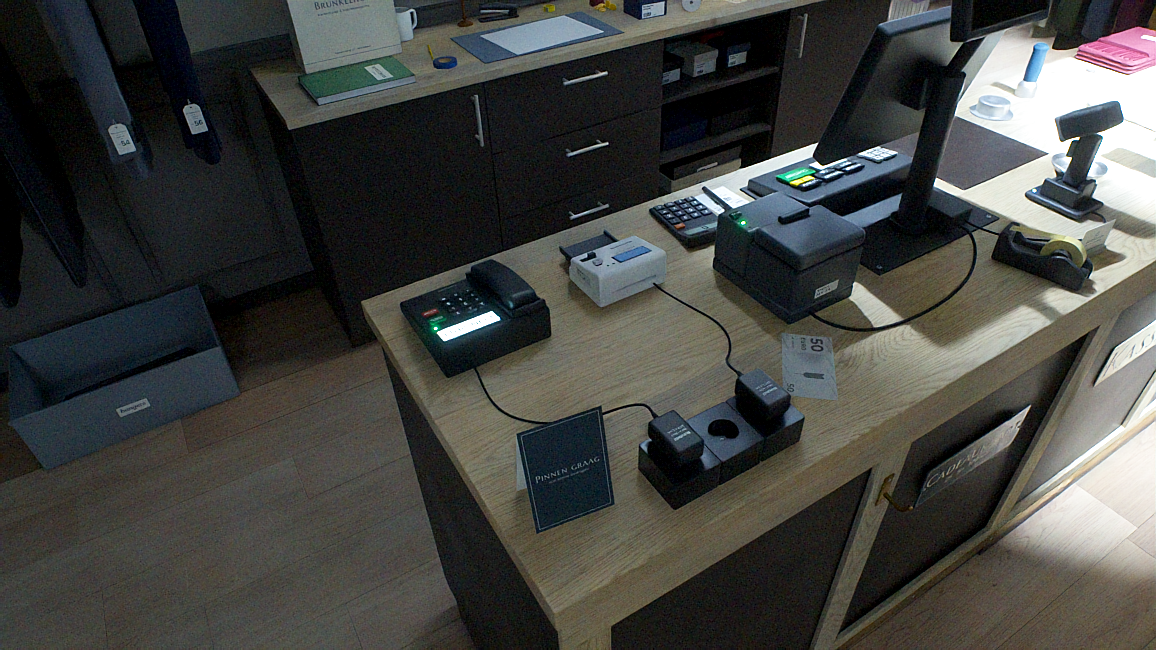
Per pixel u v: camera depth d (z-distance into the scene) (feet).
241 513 6.801
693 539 2.895
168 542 6.570
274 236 8.978
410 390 3.679
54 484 7.129
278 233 8.962
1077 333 4.204
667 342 3.765
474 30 8.382
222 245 8.693
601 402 3.445
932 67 3.993
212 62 7.538
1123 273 4.105
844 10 9.605
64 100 7.074
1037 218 4.584
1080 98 6.021
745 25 9.842
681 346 3.738
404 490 6.959
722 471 2.993
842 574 4.264
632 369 3.616
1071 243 3.944
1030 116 5.767
